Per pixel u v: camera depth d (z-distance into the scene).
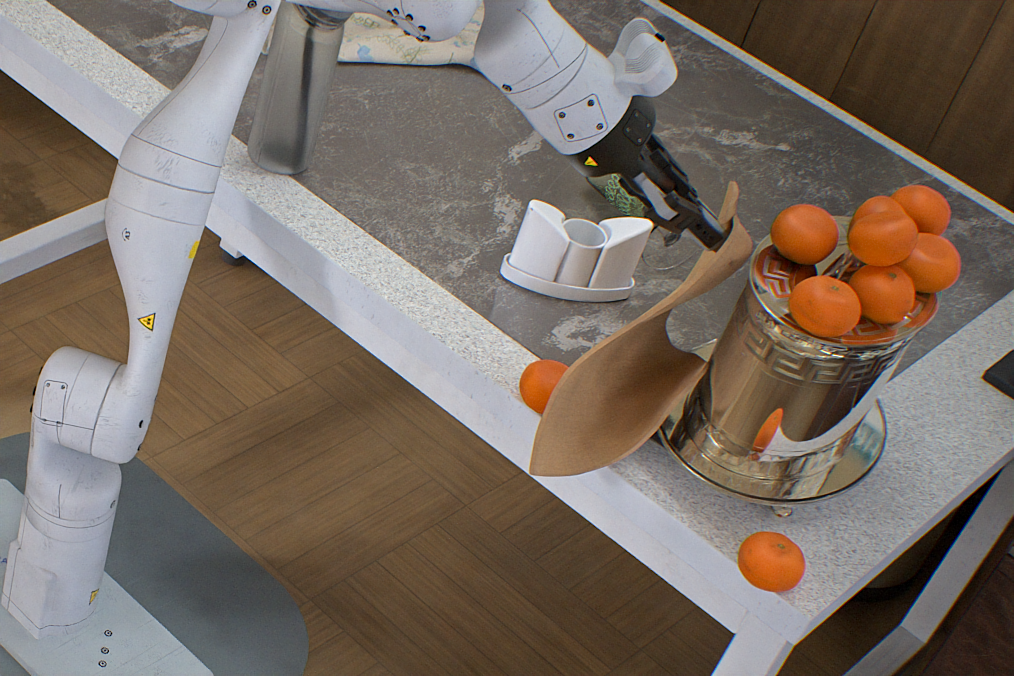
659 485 1.532
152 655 1.875
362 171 1.802
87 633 1.883
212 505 2.492
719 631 2.468
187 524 2.034
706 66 2.072
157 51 1.906
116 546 1.993
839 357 1.415
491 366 1.613
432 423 2.688
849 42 2.539
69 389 1.667
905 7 2.457
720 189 1.884
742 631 1.513
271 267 1.772
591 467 1.536
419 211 1.767
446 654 2.361
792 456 1.495
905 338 1.423
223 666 1.892
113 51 1.897
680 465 1.510
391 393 2.723
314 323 2.816
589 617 2.449
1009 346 1.765
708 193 1.874
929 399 1.681
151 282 1.630
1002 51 2.378
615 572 2.520
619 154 1.371
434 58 1.959
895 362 1.472
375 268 1.692
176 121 1.602
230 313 2.802
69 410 1.668
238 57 1.596
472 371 1.613
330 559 2.453
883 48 2.504
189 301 2.808
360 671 2.317
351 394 2.707
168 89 1.860
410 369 1.685
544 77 1.336
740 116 2.001
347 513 2.522
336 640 2.349
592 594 2.481
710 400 1.504
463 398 1.649
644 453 1.559
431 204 1.779
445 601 2.429
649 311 1.456
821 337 1.401
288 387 2.696
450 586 2.451
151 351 1.654
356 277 1.677
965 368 1.726
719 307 1.730
